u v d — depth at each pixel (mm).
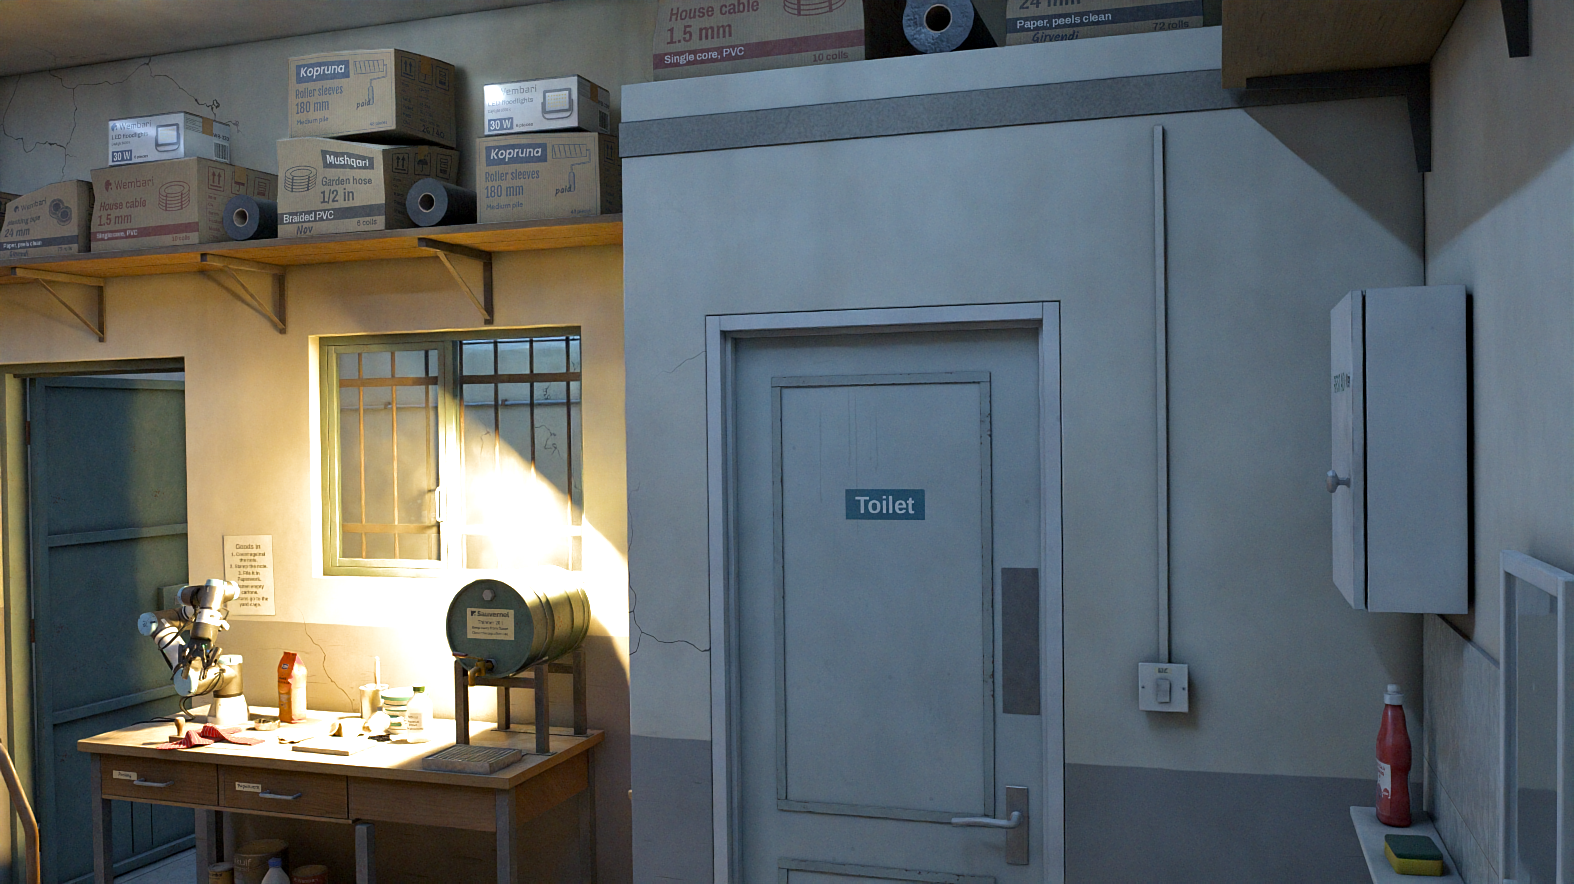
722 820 2676
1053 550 2462
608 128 3901
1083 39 2431
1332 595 2313
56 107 4722
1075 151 2438
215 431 4521
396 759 3715
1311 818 2329
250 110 4456
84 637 5200
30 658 4979
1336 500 2143
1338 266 2301
